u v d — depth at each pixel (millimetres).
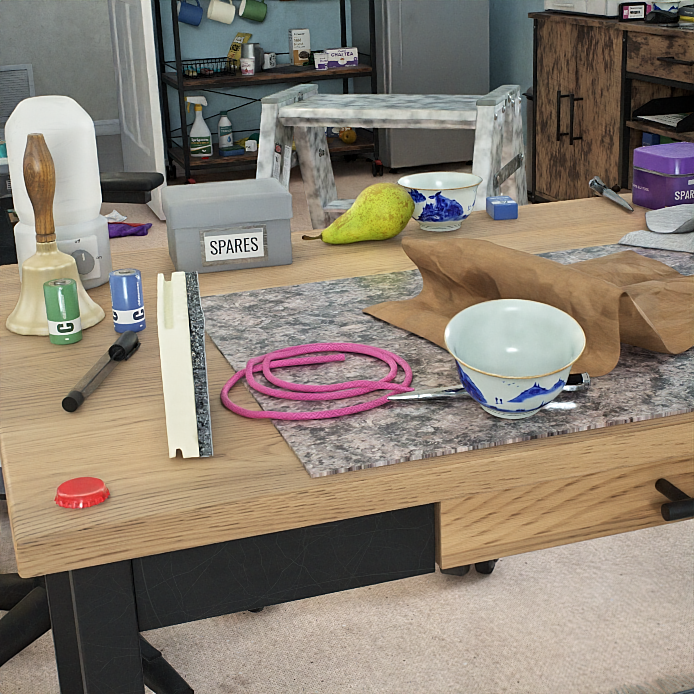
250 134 5658
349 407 816
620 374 868
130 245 4406
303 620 1986
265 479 733
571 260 1158
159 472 749
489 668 1839
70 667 1325
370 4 5186
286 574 774
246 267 1184
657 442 786
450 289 1019
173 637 1954
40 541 676
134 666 751
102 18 6647
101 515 697
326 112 2156
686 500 805
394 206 1237
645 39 3637
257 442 786
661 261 1142
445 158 5426
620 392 836
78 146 1101
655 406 810
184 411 754
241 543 758
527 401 772
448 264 989
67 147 1094
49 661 1904
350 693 1793
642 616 1957
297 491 718
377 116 2125
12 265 1234
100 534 685
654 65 3611
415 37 5218
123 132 5367
